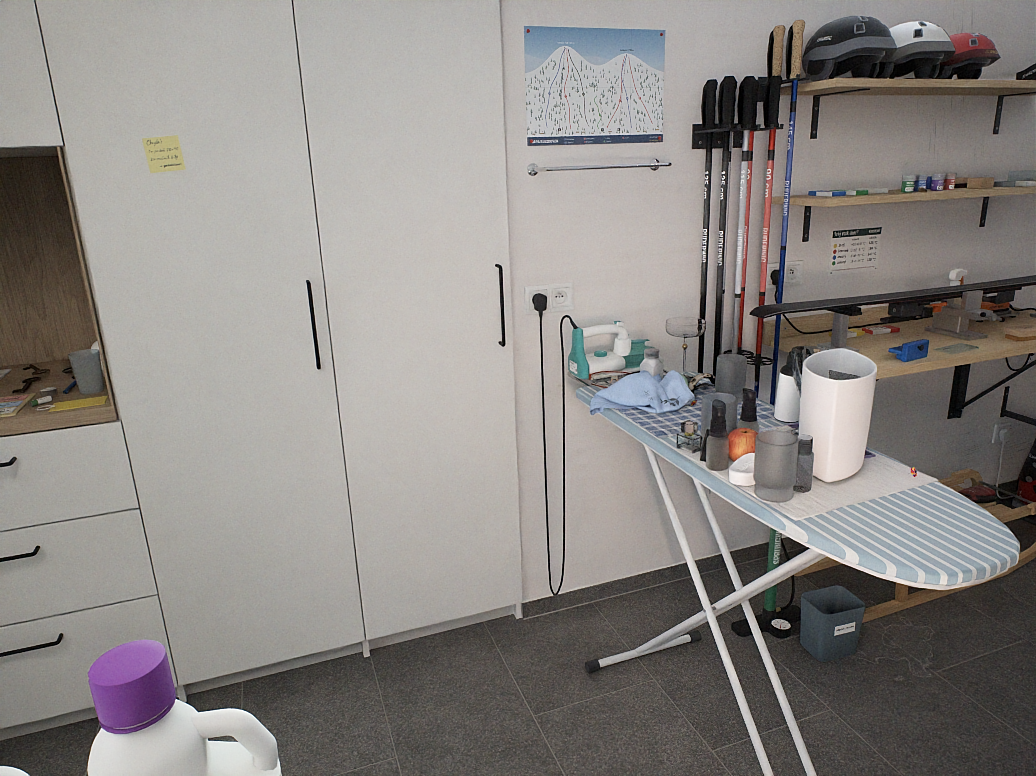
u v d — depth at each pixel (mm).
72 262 2123
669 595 2411
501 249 1945
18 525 1711
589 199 2017
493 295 1972
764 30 2064
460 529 2132
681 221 2136
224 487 1857
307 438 1899
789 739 1794
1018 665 2015
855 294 2444
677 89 2020
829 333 2310
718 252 2055
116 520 1786
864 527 1130
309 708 1961
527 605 2304
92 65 1521
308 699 1995
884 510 1181
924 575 1006
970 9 2295
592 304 2108
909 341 2216
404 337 1917
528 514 2224
